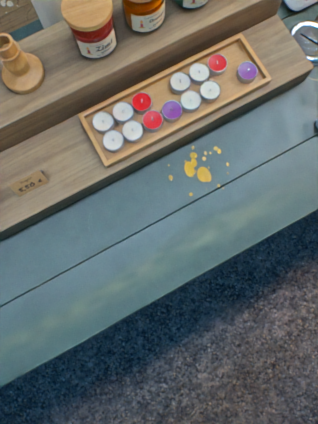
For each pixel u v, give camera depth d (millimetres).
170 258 677
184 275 671
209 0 647
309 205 696
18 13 1806
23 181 624
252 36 711
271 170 710
